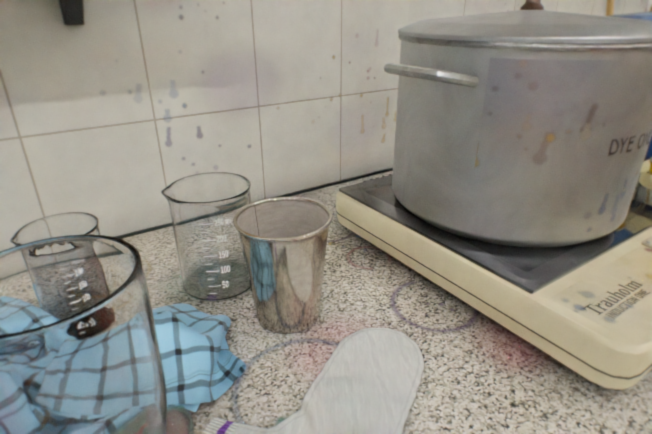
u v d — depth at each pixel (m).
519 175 0.407
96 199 0.574
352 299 0.474
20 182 0.520
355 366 0.381
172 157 0.611
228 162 0.660
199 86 0.597
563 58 0.360
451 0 0.793
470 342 0.412
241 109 0.642
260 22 0.613
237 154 0.664
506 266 0.416
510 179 0.411
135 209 0.607
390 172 0.837
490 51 0.378
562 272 0.406
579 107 0.375
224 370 0.377
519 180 0.409
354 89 0.742
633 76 0.371
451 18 0.458
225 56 0.603
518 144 0.397
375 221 0.532
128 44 0.533
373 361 0.387
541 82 0.371
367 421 0.329
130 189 0.594
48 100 0.508
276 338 0.419
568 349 0.356
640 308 0.364
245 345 0.410
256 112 0.657
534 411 0.342
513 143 0.398
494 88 0.387
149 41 0.544
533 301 0.375
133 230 0.616
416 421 0.334
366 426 0.324
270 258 0.376
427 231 0.482
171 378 0.343
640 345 0.325
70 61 0.506
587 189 0.410
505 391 0.360
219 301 0.472
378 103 0.782
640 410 0.342
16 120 0.497
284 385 0.366
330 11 0.667
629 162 0.416
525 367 0.383
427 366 0.385
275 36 0.632
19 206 0.528
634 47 0.356
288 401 0.352
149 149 0.590
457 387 0.364
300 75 0.676
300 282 0.393
